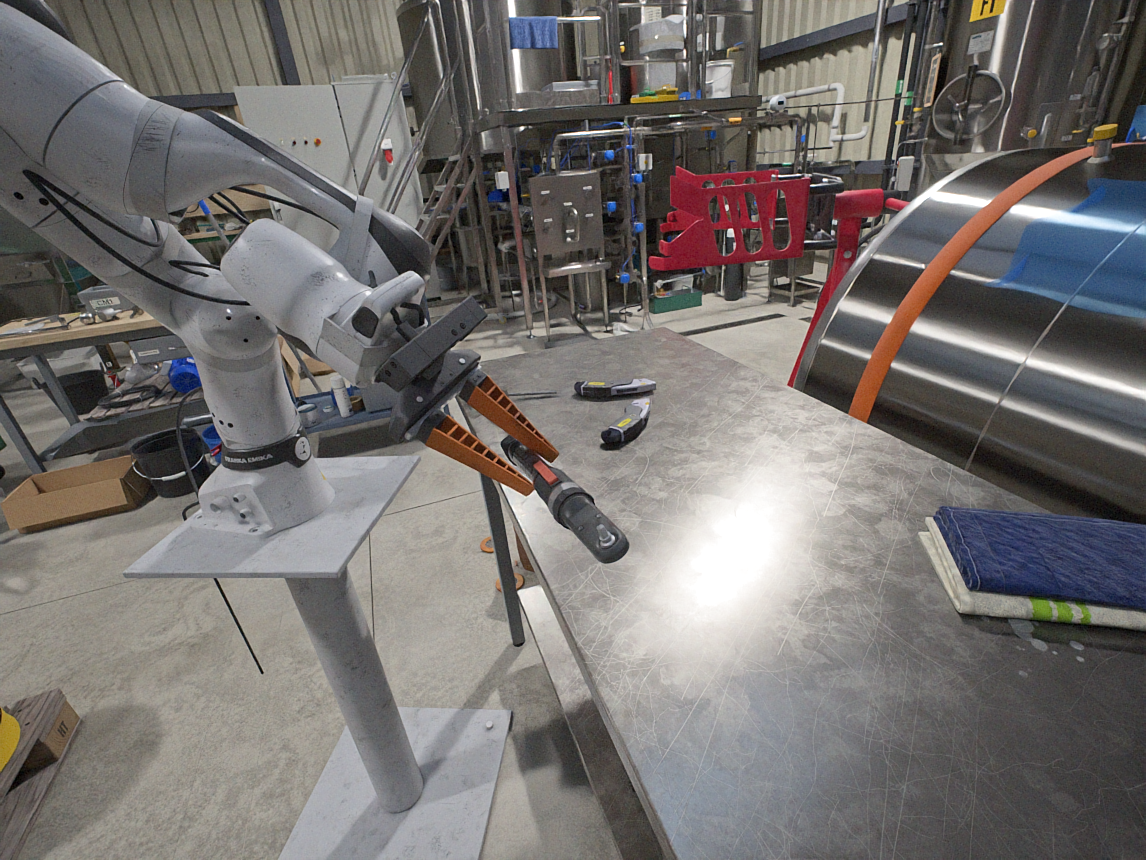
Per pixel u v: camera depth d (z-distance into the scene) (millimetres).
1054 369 808
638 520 721
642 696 487
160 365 4191
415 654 1709
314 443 3143
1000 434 857
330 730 1497
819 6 5790
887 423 1037
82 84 473
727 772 423
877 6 4953
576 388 1111
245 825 1292
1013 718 442
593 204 4158
